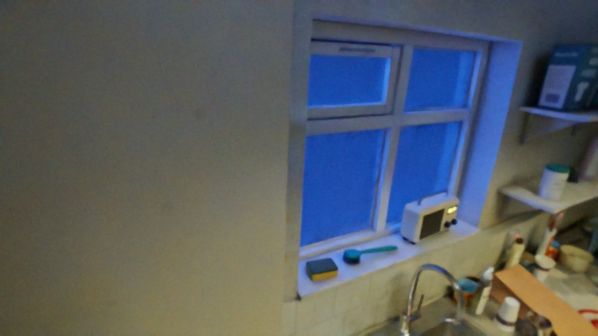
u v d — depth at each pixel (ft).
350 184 3.816
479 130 4.383
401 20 2.747
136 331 1.335
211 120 1.204
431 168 4.466
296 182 2.763
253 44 1.189
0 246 1.002
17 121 0.919
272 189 1.436
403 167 4.176
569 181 4.831
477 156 4.458
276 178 1.428
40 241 1.048
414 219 3.963
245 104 1.247
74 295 1.160
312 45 2.915
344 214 3.932
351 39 3.063
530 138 4.323
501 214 4.805
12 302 1.072
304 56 2.418
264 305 1.644
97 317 1.231
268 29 1.198
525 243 5.696
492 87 4.141
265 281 1.594
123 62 1.008
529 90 4.128
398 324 4.127
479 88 4.259
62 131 0.984
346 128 3.383
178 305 1.396
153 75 1.063
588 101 4.040
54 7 0.879
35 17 0.869
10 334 1.106
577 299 4.655
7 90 0.889
